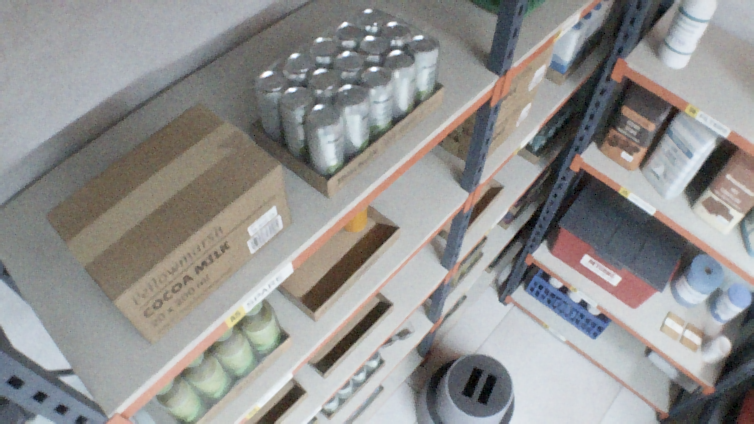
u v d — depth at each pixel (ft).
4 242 2.518
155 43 2.961
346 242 4.028
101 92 2.857
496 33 3.083
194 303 2.325
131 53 2.867
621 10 5.557
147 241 2.013
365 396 6.024
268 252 2.536
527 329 8.277
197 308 2.360
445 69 3.312
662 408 7.165
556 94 5.042
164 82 3.194
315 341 3.589
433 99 2.990
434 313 6.336
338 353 4.884
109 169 2.215
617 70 4.462
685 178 4.867
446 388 6.430
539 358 8.002
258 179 2.197
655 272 6.151
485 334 8.221
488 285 8.307
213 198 2.137
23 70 2.378
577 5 3.818
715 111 4.030
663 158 4.954
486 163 4.512
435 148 4.591
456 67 3.327
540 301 8.095
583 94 6.717
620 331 7.874
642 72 4.302
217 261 2.286
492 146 4.441
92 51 2.651
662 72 4.274
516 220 7.456
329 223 2.651
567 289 8.202
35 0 2.215
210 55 3.364
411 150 2.918
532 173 6.164
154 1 2.777
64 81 2.616
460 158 4.527
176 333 2.287
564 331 7.875
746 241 4.814
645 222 6.569
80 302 2.349
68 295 2.366
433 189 4.340
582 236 6.426
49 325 2.273
